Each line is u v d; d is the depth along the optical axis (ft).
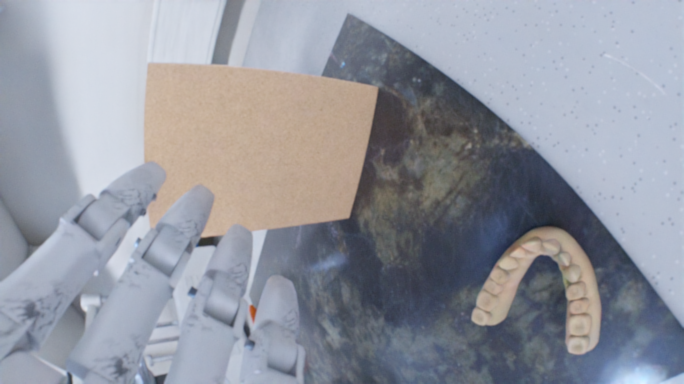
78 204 0.167
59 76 0.975
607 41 0.266
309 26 0.916
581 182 0.332
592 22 0.277
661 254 0.231
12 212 1.205
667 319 0.211
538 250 0.350
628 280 0.263
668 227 0.225
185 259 0.226
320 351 0.985
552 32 0.333
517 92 0.404
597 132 0.304
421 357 0.591
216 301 0.221
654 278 0.237
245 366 0.216
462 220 0.505
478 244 0.479
